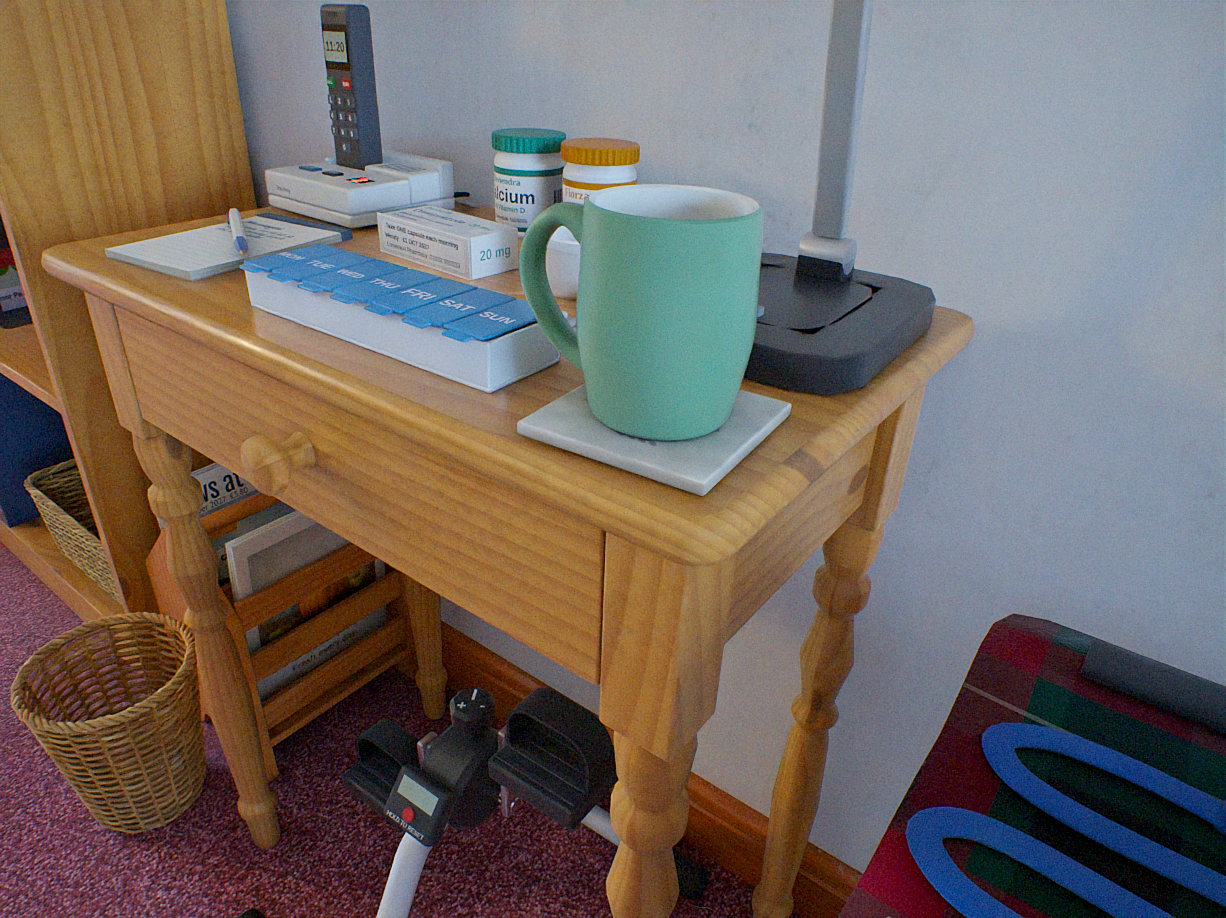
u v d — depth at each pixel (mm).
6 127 808
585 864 972
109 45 858
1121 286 521
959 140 548
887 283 534
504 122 782
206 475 1049
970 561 656
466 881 947
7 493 1360
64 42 824
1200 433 524
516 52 743
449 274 593
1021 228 545
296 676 1083
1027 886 372
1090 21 479
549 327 384
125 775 913
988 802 412
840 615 653
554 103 739
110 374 676
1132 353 531
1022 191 536
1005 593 647
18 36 791
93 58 850
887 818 810
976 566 654
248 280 510
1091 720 464
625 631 391
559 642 430
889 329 455
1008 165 536
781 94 610
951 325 533
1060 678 493
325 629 1057
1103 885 365
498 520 423
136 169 920
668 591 363
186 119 946
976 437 616
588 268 334
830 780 838
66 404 941
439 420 390
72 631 975
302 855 967
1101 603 603
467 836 999
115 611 1205
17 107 810
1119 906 356
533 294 381
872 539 615
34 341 1119
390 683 1221
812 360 416
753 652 838
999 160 538
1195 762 438
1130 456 555
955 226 570
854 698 780
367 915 906
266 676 1003
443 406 400
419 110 845
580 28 694
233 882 933
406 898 753
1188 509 544
